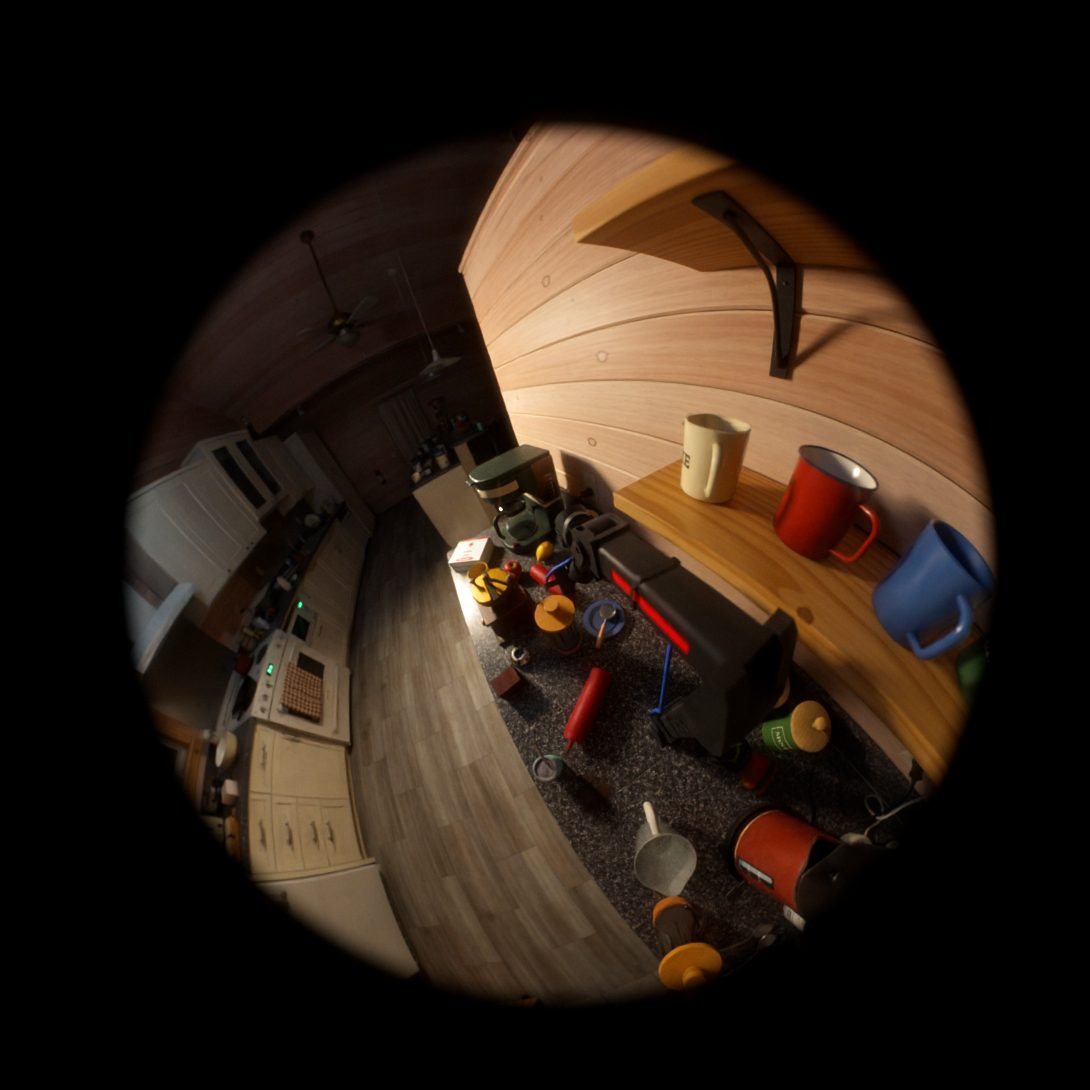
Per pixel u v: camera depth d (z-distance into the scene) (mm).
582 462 748
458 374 3665
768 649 145
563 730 468
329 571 2065
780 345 136
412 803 922
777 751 288
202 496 629
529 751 446
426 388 3514
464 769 1080
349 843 574
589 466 725
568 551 862
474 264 443
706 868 191
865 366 76
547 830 796
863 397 96
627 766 384
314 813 544
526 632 671
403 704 1434
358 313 931
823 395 137
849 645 104
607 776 379
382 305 1481
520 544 887
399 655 1760
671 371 302
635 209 53
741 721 118
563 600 515
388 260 956
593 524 296
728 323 176
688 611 161
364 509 3674
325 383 1772
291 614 1310
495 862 678
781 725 284
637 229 77
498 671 603
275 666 890
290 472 1982
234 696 644
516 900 513
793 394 169
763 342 159
